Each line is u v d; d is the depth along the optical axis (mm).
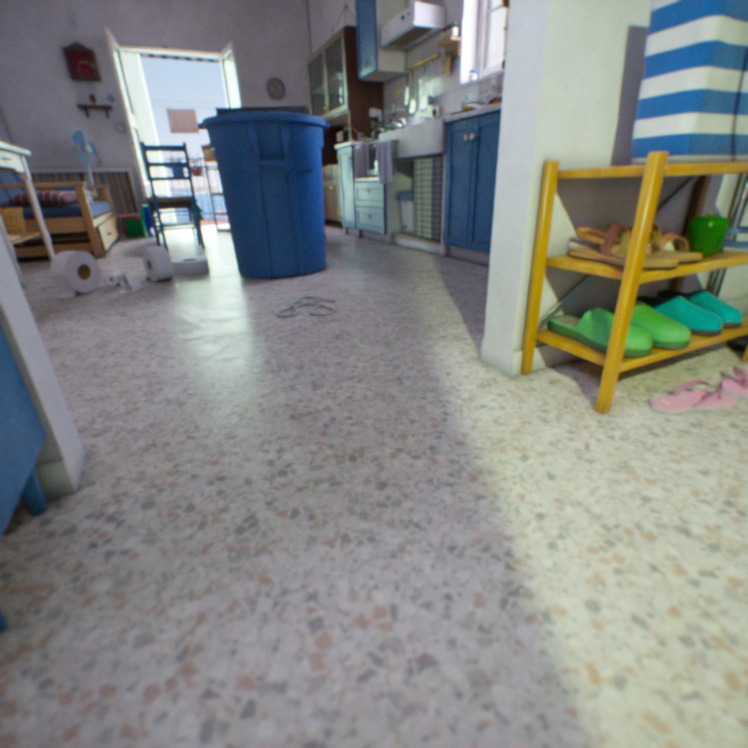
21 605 565
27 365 686
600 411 971
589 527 660
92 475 821
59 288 2260
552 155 982
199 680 472
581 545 629
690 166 798
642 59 996
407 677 468
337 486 769
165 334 1616
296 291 2214
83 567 620
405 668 477
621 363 940
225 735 424
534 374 1184
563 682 459
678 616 523
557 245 1090
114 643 514
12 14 4584
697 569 584
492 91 2980
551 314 1158
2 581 601
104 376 1263
